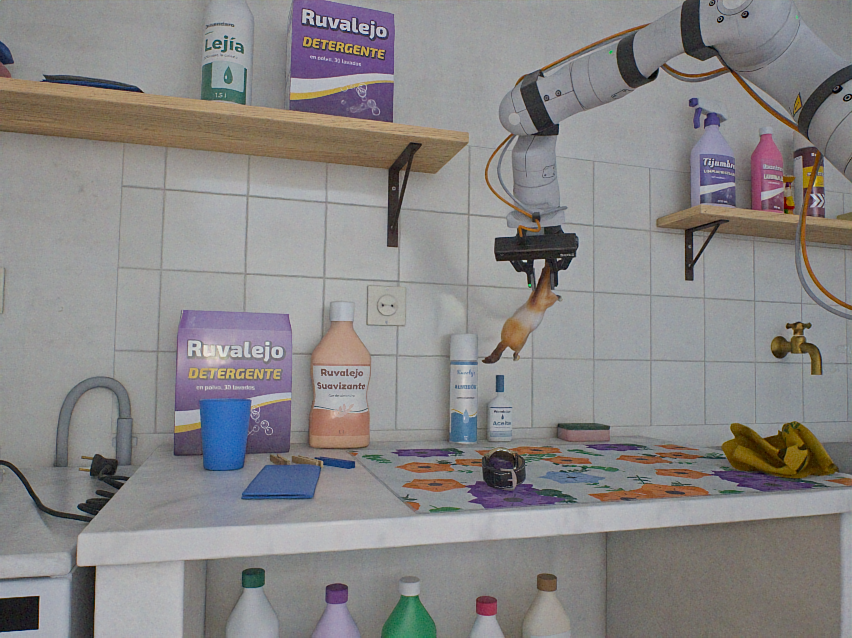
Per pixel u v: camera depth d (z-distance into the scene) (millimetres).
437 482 827
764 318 1539
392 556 1251
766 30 688
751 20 684
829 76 649
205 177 1183
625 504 716
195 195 1176
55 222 1108
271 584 1183
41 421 1087
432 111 1320
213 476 845
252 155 1210
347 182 1260
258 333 1068
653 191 1465
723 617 1045
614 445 1228
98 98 954
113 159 1140
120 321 1130
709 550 1083
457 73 1340
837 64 662
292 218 1226
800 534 907
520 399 1344
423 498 729
